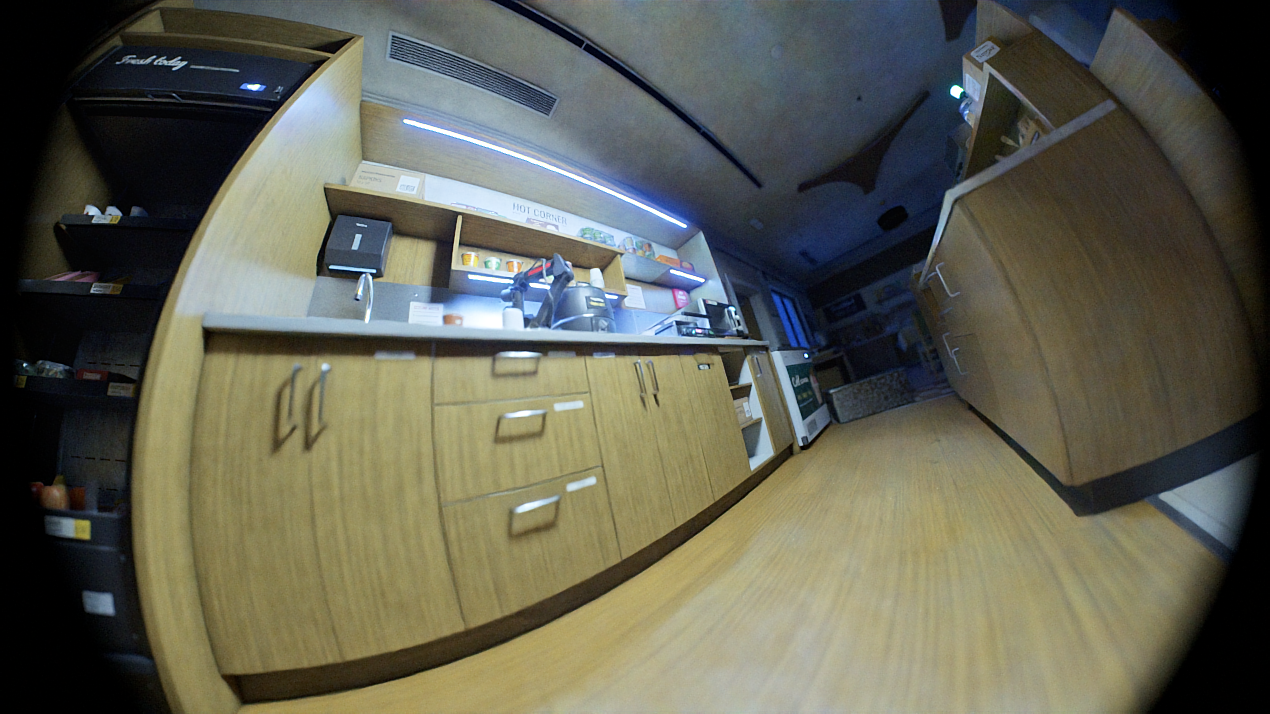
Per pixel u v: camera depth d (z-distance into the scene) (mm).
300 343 432
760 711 243
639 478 929
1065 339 277
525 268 1606
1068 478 234
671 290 2544
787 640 382
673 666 390
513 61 1341
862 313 5730
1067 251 264
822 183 2970
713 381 1442
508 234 1419
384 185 953
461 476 592
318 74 454
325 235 856
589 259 1846
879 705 172
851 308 5917
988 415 748
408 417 562
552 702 312
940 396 1737
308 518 332
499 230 1370
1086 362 235
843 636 336
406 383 585
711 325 1894
